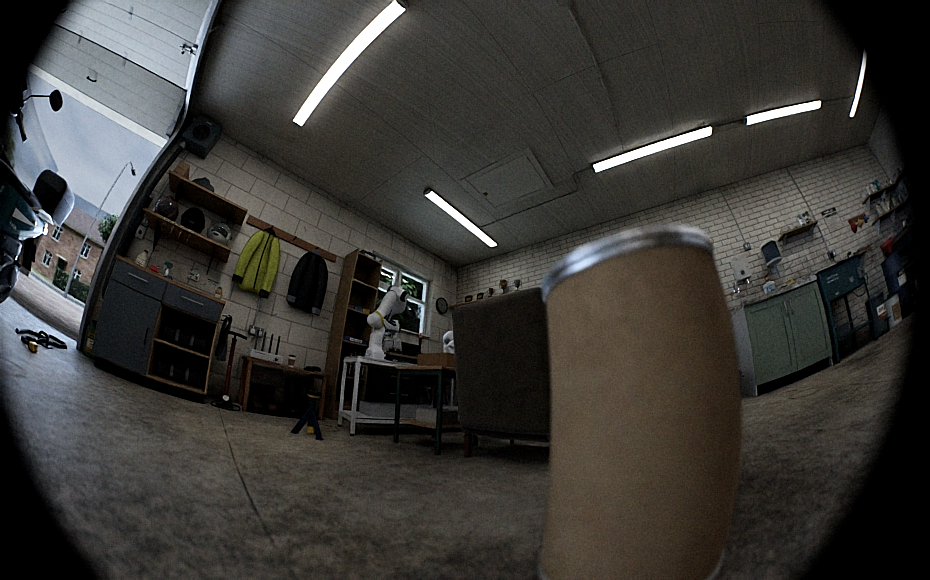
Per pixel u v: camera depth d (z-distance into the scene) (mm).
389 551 369
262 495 466
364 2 1101
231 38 1060
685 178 2256
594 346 362
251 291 2018
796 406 452
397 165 2629
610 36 1173
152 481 226
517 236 3794
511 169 2602
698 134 1635
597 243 398
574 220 3327
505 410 1189
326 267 2662
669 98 1473
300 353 2322
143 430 415
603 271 383
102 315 664
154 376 942
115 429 280
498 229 3658
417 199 3143
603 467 274
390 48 1469
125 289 854
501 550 387
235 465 581
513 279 3983
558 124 2030
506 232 3715
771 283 1379
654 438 240
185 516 202
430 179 2820
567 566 226
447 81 1748
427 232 3810
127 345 798
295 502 498
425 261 4200
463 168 2651
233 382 1705
